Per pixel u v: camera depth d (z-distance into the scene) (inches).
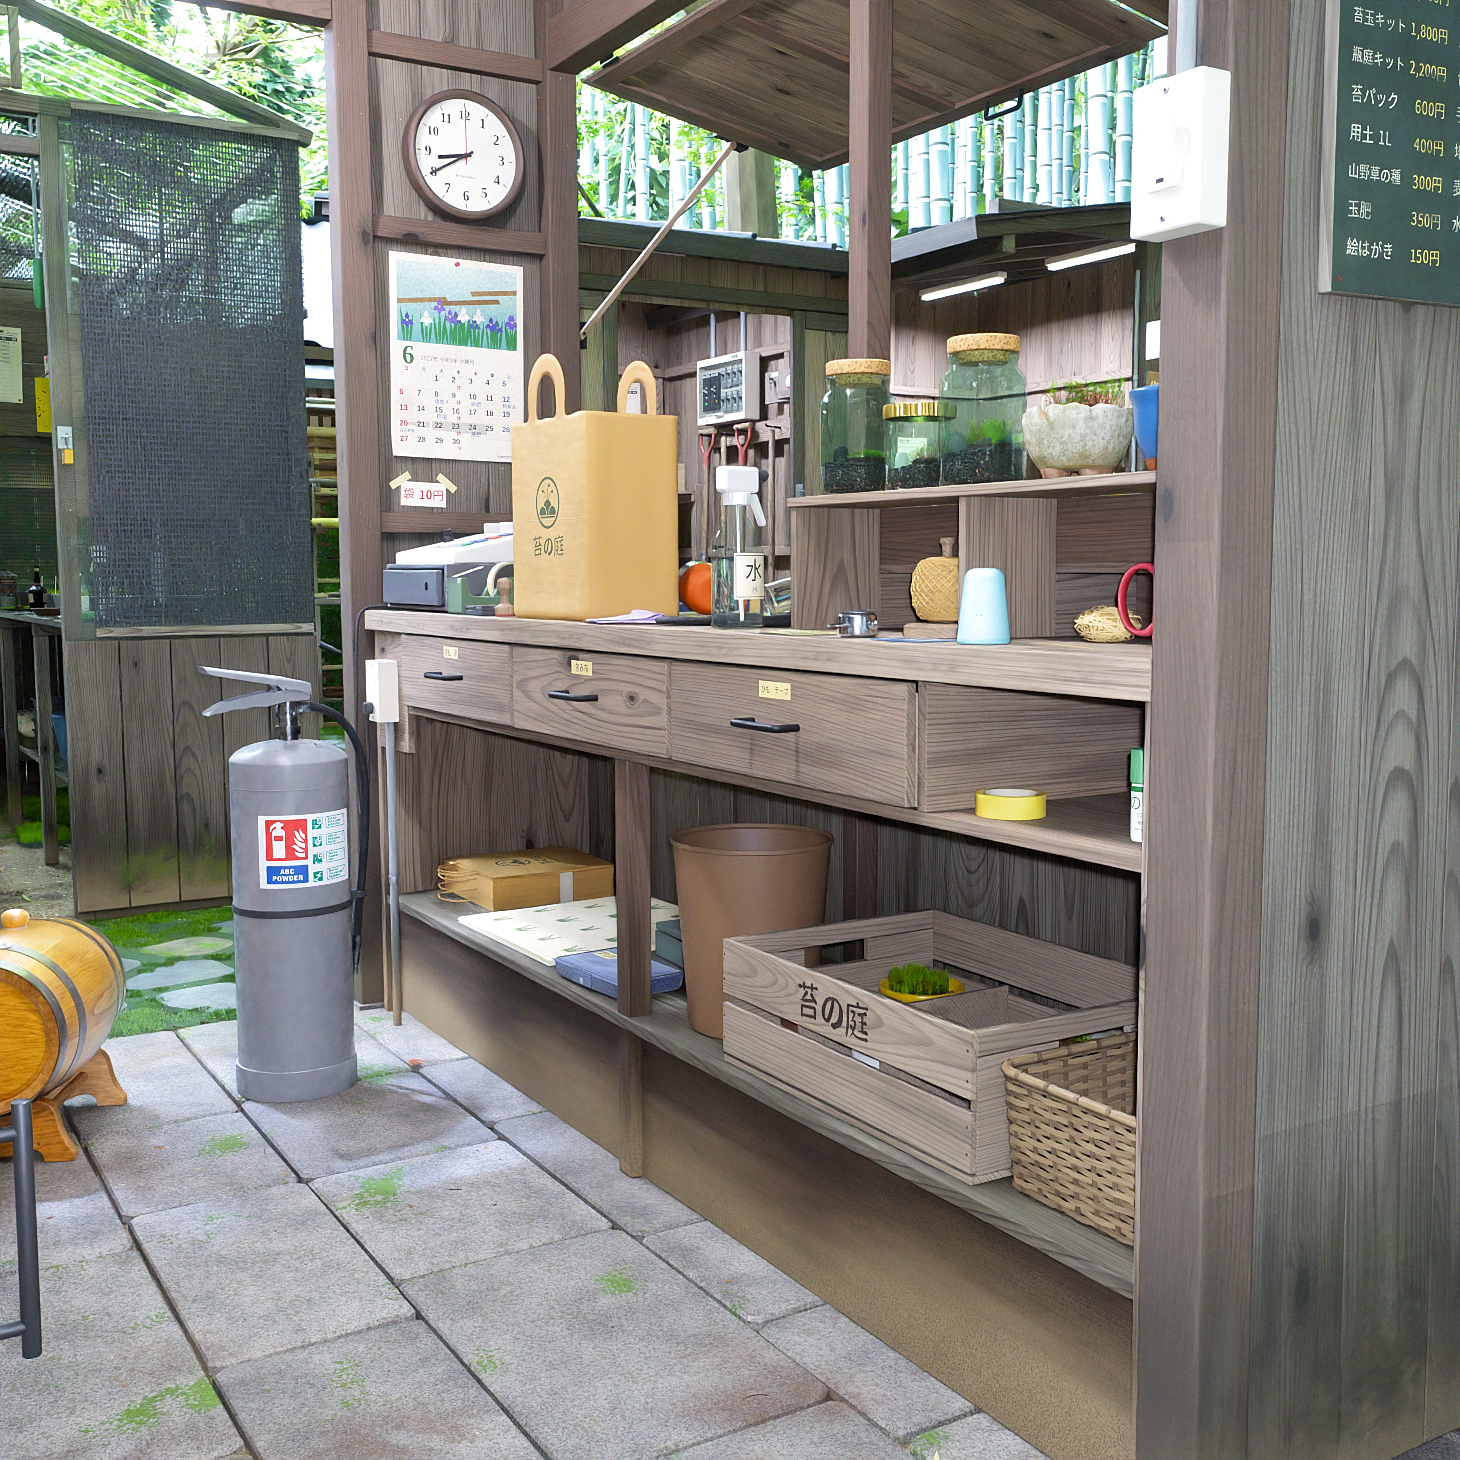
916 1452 65.17
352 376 125.34
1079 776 71.45
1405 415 55.46
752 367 280.27
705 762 81.47
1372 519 55.01
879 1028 72.23
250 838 106.33
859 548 81.26
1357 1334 58.37
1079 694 57.65
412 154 125.54
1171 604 52.55
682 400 309.26
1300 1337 56.65
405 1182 93.49
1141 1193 55.25
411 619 117.38
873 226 96.96
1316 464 53.25
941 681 64.41
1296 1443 57.01
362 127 124.15
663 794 125.87
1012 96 123.04
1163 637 52.93
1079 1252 60.85
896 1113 71.47
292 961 106.92
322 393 495.47
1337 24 51.17
